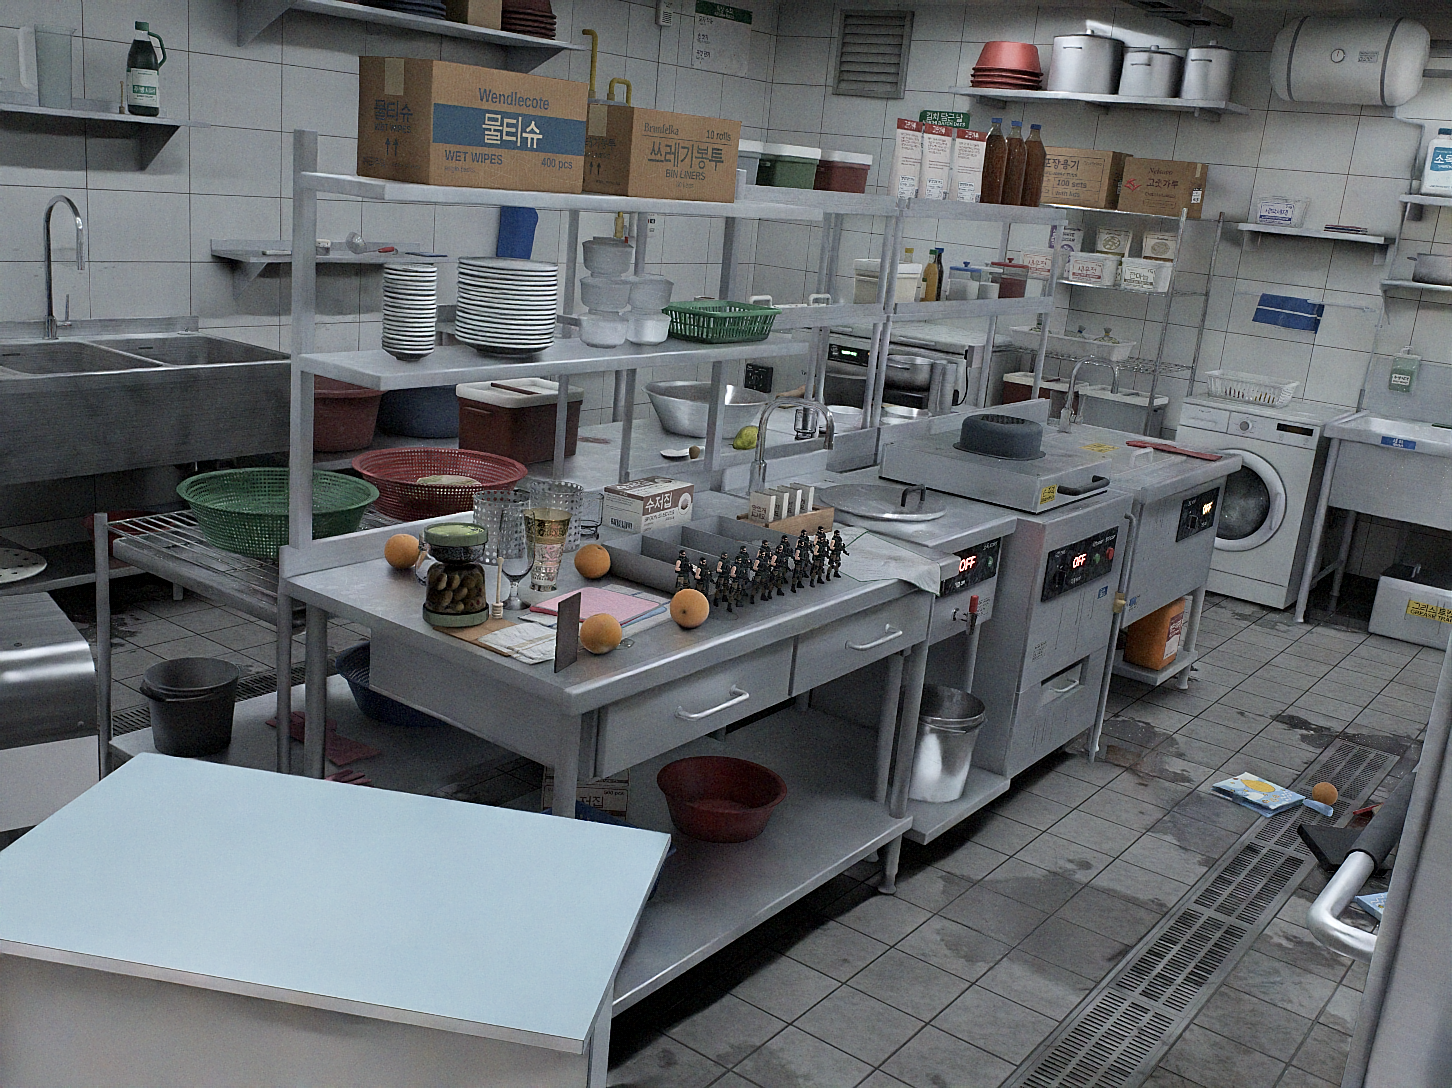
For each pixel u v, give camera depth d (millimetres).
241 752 3127
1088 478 3962
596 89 6852
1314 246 6388
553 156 2562
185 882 1735
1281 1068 2852
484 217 6462
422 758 3185
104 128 4944
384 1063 1604
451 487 3143
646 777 3434
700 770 3330
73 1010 1650
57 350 4857
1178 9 6010
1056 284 7148
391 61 2352
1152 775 4256
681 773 3299
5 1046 1678
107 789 1951
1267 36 6365
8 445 4194
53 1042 1666
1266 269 6528
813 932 3192
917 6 7361
